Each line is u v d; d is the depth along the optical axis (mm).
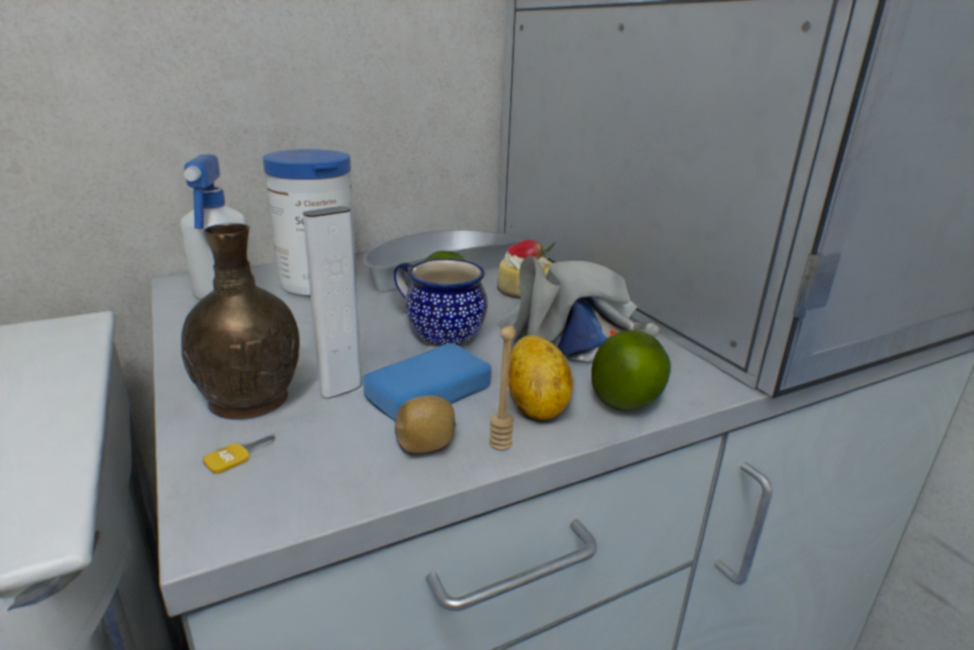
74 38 703
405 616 494
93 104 735
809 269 532
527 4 854
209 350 495
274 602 427
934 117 535
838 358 616
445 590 474
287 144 853
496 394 587
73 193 761
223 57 777
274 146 846
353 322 557
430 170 965
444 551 486
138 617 680
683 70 623
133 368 876
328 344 548
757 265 581
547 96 848
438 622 516
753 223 578
